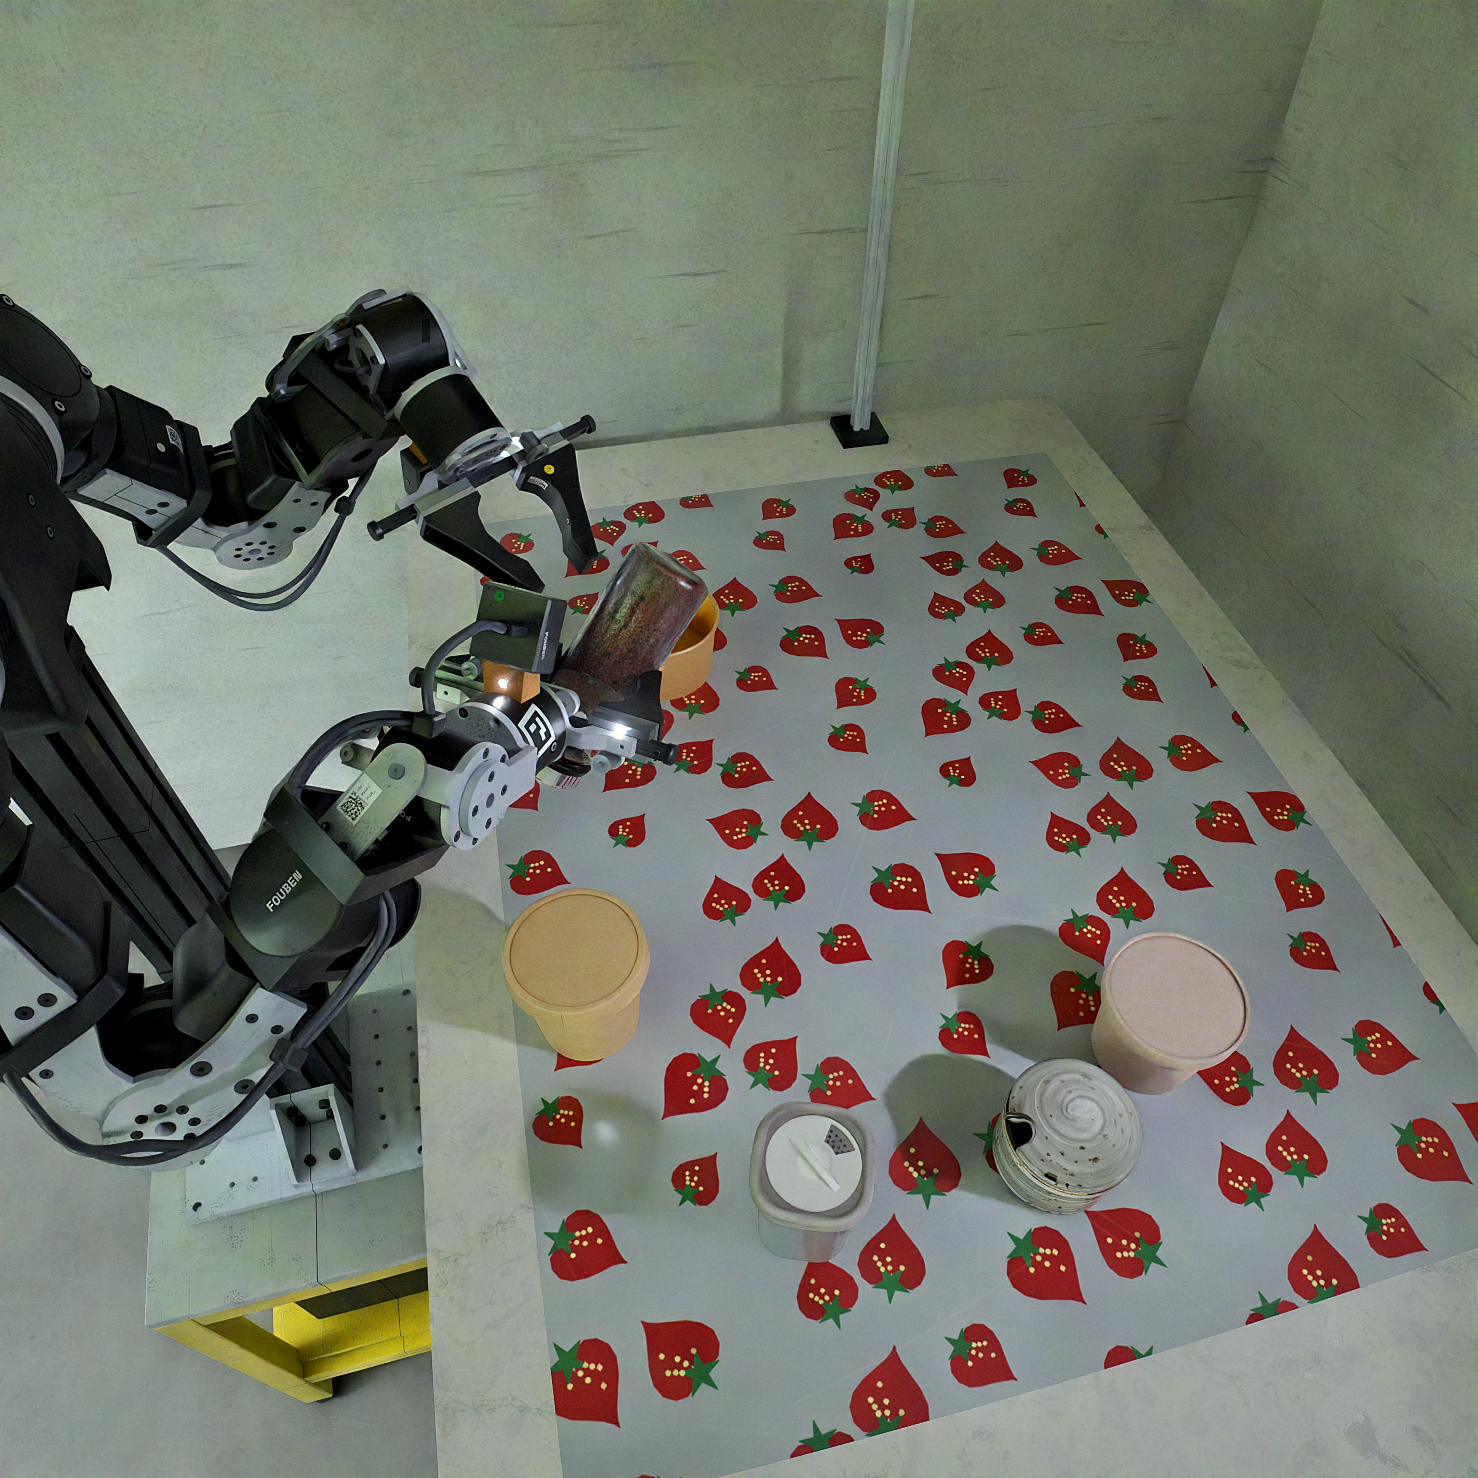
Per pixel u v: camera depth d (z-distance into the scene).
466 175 1.103
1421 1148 0.709
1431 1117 0.724
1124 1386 0.614
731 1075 0.748
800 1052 0.760
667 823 0.898
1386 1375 0.614
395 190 1.095
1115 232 1.349
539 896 0.848
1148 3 1.136
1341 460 1.317
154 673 1.485
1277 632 1.504
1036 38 1.139
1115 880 0.861
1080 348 1.476
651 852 0.878
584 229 1.180
